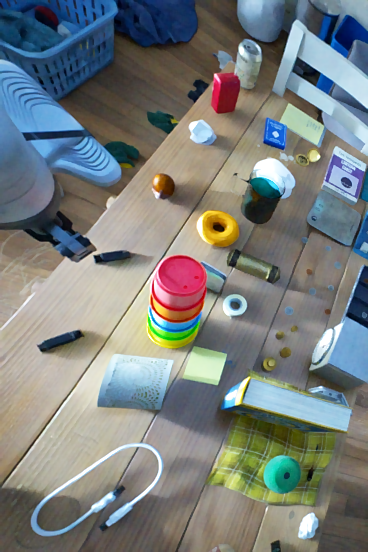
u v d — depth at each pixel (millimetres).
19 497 583
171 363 676
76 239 332
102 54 1561
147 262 784
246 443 769
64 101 1495
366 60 1558
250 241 931
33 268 1262
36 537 579
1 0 1448
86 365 673
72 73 1463
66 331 674
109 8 1511
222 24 2077
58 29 1542
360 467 1647
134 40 1736
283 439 812
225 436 756
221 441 747
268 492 761
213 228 889
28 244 1277
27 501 585
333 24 2058
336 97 1733
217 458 734
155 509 658
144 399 631
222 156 968
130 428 676
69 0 1536
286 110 1138
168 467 687
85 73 1535
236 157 991
